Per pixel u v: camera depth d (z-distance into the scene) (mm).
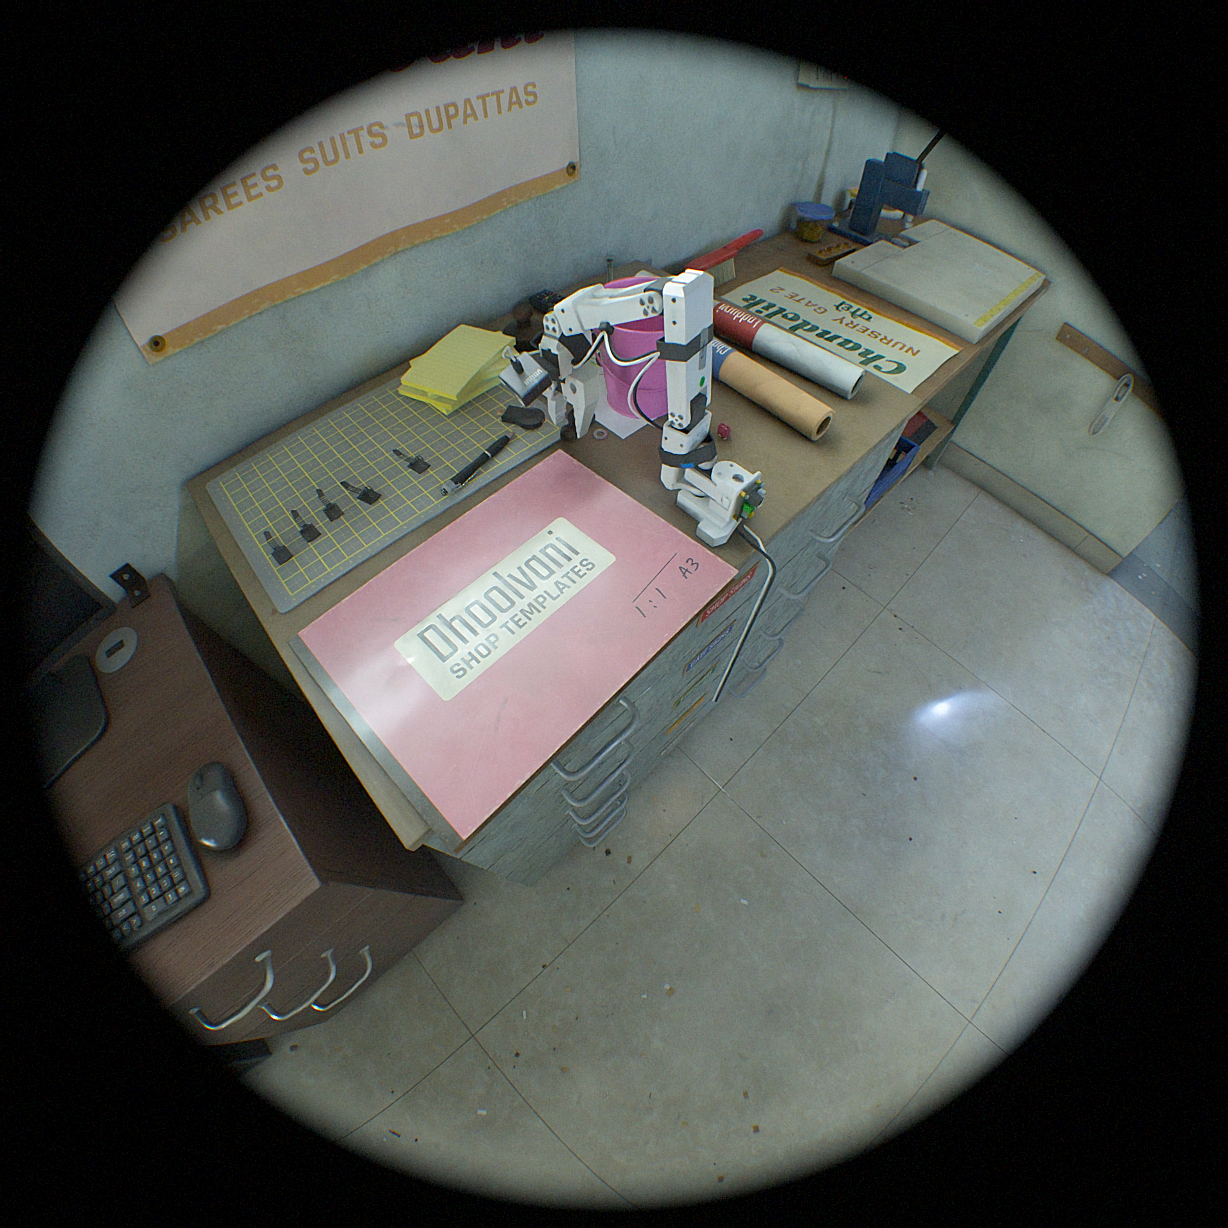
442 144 619
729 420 725
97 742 587
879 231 1313
